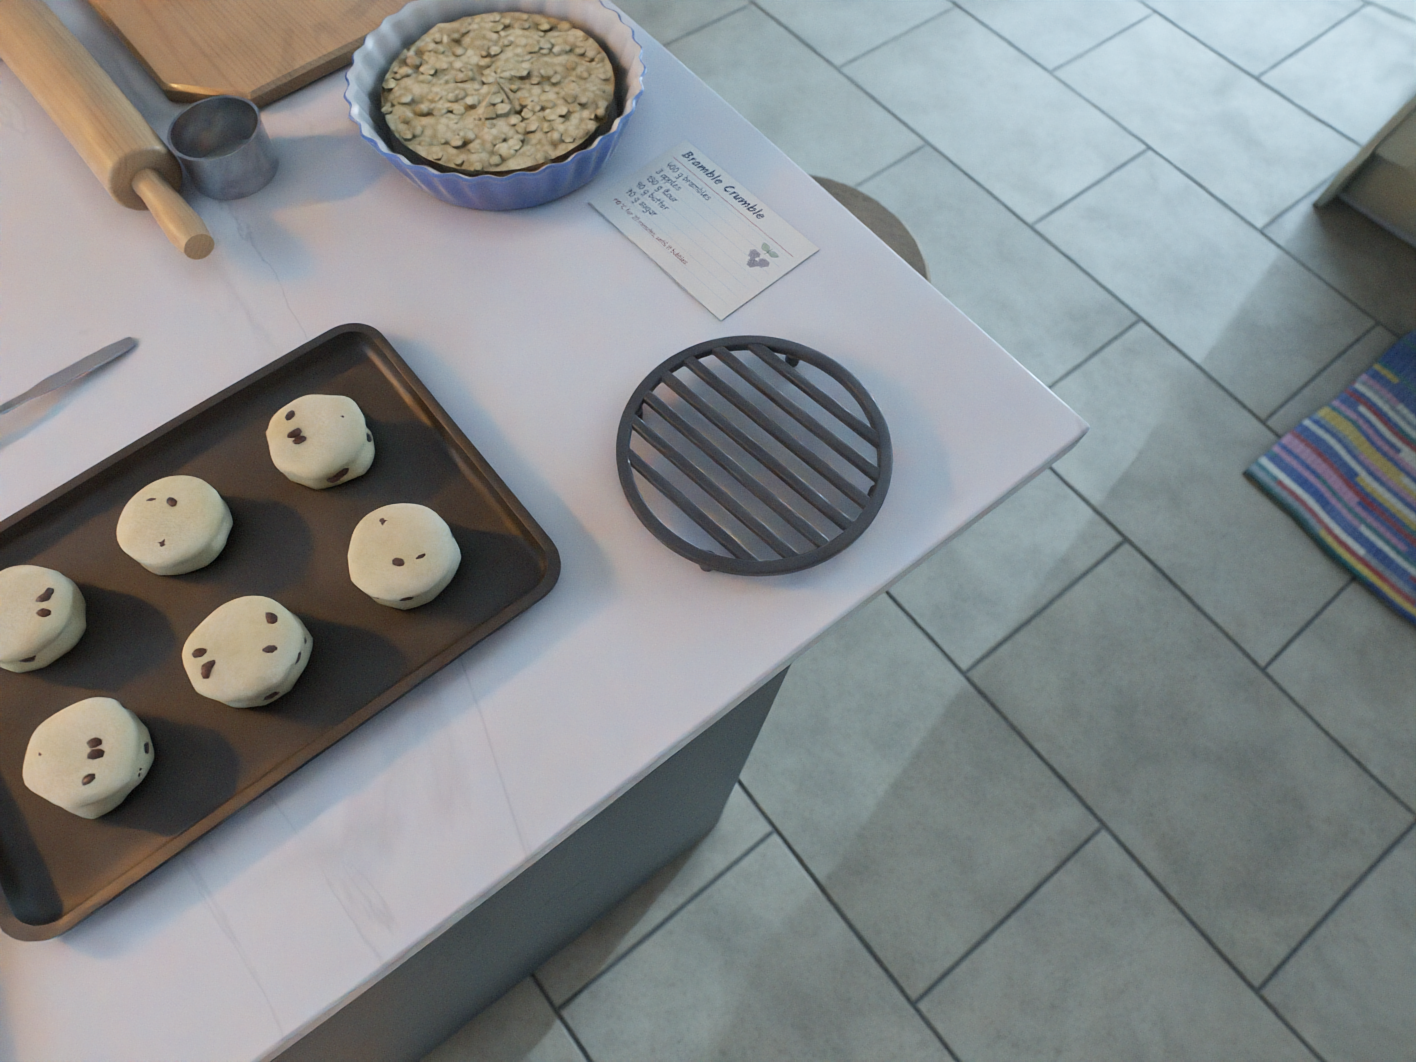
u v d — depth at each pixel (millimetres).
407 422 607
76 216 686
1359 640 1500
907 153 1967
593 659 539
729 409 616
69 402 614
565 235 680
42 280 659
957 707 1447
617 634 546
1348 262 1855
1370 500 1607
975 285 1812
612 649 542
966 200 1910
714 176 706
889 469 576
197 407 594
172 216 633
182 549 534
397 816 500
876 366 632
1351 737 1429
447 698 529
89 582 555
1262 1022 1256
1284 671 1476
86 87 671
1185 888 1331
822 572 565
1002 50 2118
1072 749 1420
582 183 694
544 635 546
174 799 501
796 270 668
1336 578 1548
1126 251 1856
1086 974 1281
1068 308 1790
